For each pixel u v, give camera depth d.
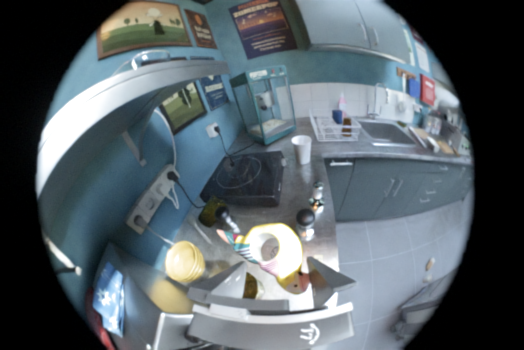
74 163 0.066
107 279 0.081
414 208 0.669
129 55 0.173
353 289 0.673
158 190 0.388
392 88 0.526
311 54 0.644
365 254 0.840
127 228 0.288
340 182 0.762
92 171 0.178
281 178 0.533
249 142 0.925
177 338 0.070
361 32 0.226
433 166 0.347
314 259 0.127
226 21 0.514
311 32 0.365
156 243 0.392
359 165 0.635
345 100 0.768
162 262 0.396
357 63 0.549
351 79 0.674
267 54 0.727
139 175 0.352
